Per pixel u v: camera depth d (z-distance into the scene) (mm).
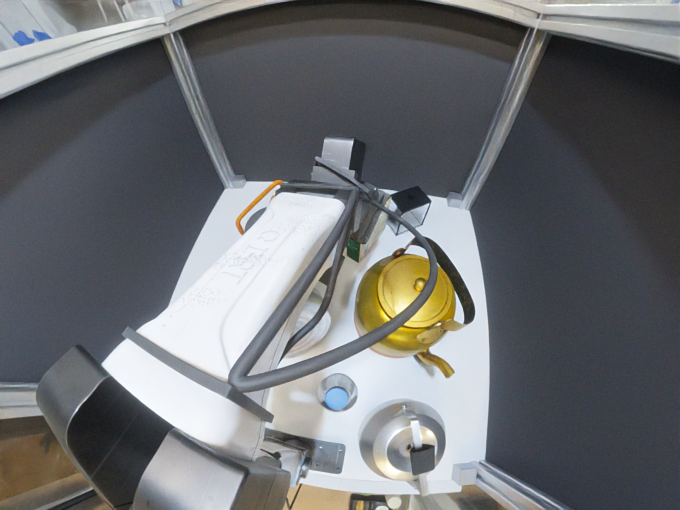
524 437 223
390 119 493
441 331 341
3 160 111
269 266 111
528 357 287
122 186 318
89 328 252
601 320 161
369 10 274
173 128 423
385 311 339
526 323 318
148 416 58
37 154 148
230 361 66
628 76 111
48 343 174
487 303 484
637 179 123
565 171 240
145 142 350
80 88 177
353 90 440
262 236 130
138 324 382
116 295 323
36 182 154
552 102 241
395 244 590
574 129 207
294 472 196
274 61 385
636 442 83
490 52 287
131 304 365
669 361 80
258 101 480
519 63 267
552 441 171
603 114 153
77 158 208
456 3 212
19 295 141
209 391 53
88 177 236
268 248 120
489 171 510
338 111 495
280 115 516
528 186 347
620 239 147
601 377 141
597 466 105
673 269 89
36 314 162
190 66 365
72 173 206
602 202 173
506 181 433
